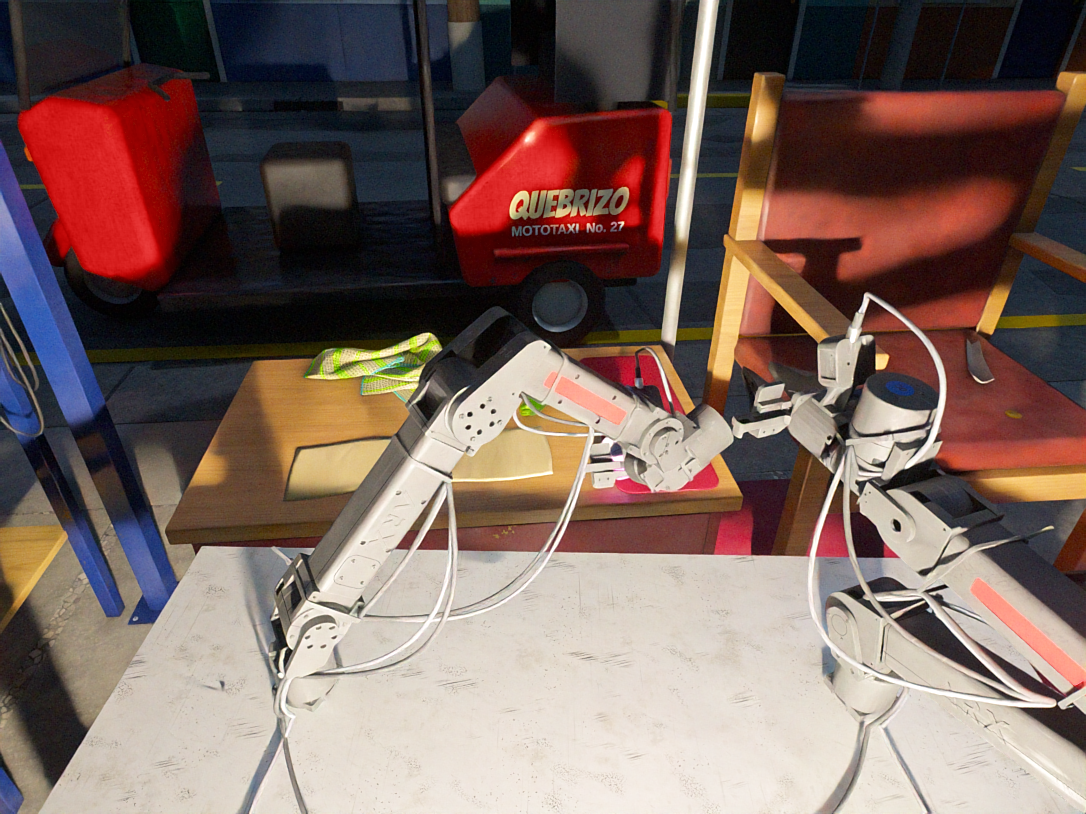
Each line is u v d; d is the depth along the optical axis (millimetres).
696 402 2695
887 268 1481
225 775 653
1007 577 516
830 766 665
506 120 2865
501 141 2720
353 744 680
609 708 715
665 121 2618
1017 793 644
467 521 1034
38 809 1373
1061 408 1305
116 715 704
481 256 2783
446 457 646
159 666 754
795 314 1145
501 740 685
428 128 2524
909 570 885
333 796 637
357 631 796
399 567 663
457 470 1109
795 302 1152
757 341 1532
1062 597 501
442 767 661
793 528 1222
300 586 660
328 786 645
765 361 1453
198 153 3272
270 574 870
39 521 2086
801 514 1205
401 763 664
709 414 836
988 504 571
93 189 2496
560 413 1257
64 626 1755
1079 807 493
